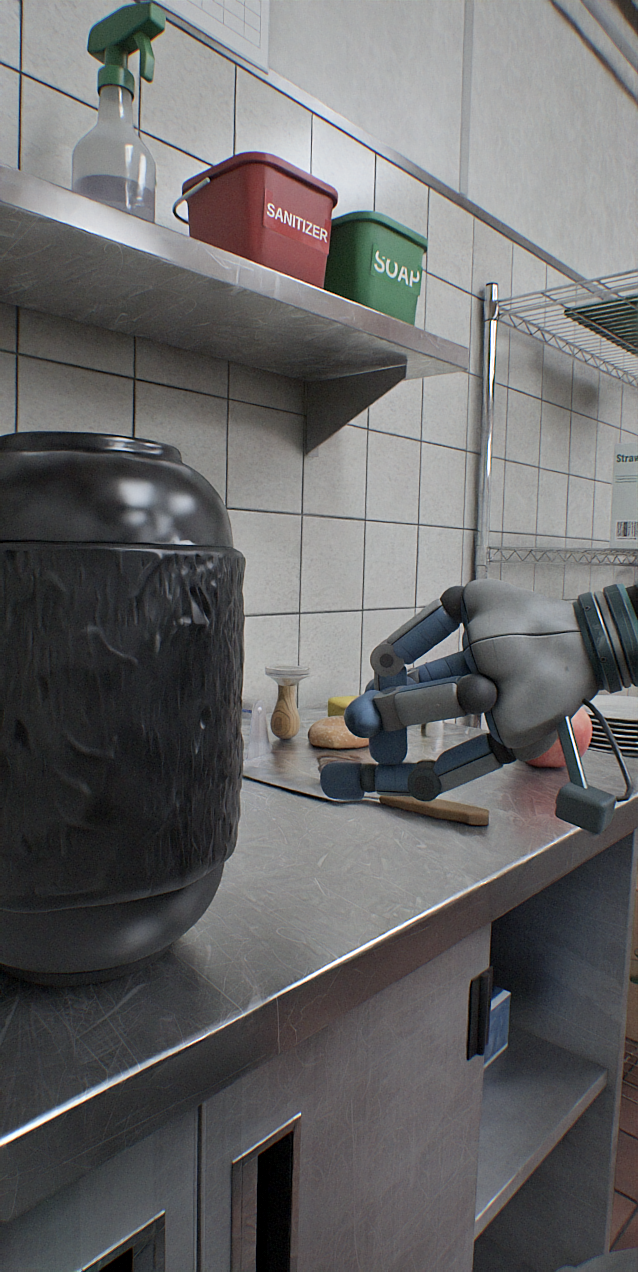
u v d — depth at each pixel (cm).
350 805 74.1
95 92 89.8
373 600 134.7
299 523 120.0
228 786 43.4
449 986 59.4
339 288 101.2
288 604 119.4
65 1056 35.7
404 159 132.5
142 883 38.5
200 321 88.5
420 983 56.4
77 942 38.5
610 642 41.6
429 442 144.0
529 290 167.5
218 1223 42.8
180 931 42.3
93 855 37.3
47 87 85.5
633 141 203.5
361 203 125.5
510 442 165.6
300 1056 47.0
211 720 41.1
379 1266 55.1
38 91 84.7
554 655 41.9
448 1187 61.7
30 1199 31.3
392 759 47.6
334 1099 49.8
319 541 123.6
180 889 41.0
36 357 87.4
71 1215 35.7
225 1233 43.3
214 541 41.8
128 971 42.6
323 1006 44.4
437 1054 58.9
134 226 67.7
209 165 103.1
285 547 118.1
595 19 173.2
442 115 140.1
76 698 36.5
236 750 44.4
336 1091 49.9
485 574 155.5
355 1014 50.8
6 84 82.1
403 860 60.8
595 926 96.7
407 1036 55.6
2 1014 38.8
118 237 66.6
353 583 130.5
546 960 101.5
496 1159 80.6
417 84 134.1
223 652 42.0
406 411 138.0
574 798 38.6
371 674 135.7
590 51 182.0
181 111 98.7
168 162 97.9
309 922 49.9
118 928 39.0
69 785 36.8
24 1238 33.9
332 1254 50.9
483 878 57.7
